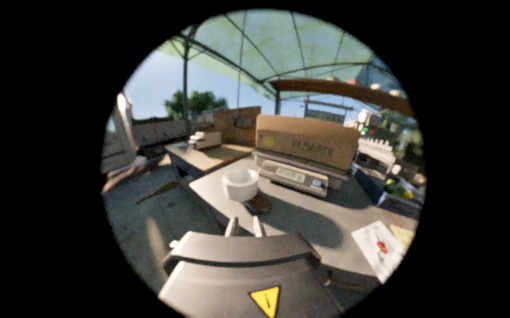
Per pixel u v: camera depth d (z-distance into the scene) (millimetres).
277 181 330
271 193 296
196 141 710
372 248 110
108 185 833
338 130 236
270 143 376
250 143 963
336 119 1935
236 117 911
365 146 802
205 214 1011
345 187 345
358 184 373
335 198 280
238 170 283
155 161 2309
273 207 244
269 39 1043
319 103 1656
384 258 82
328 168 300
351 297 218
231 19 544
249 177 289
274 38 1016
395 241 100
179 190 1303
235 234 78
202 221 915
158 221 734
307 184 290
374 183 266
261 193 293
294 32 843
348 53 1017
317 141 286
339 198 279
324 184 277
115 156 817
